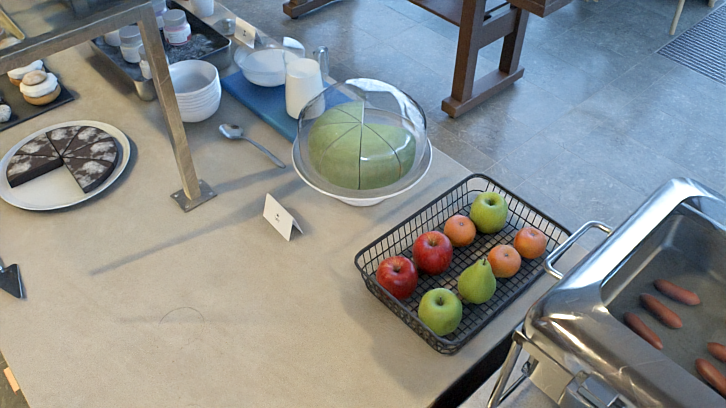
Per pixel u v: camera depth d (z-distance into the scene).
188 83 1.369
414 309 1.015
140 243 1.117
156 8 1.551
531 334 0.682
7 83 1.467
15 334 0.976
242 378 0.928
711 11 3.610
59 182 1.222
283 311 1.015
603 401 0.609
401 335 0.983
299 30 3.388
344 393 0.912
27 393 0.904
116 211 1.173
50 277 1.059
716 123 2.830
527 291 1.045
